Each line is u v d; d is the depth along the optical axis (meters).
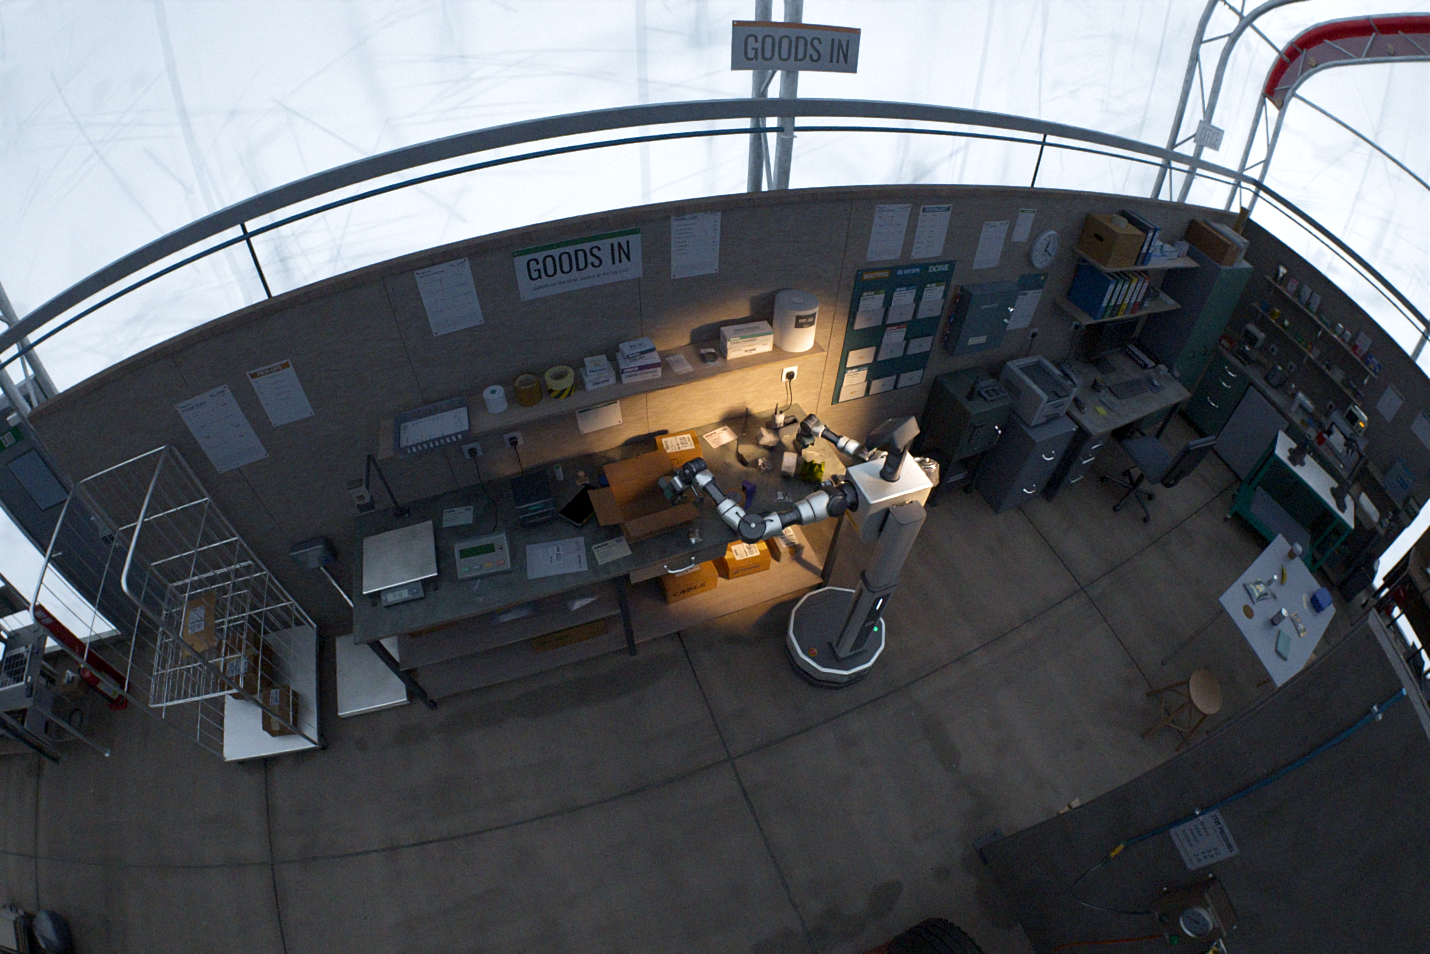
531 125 1.751
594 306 2.314
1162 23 2.291
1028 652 3.043
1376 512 2.652
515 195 2.222
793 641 2.882
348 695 2.747
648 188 2.415
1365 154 2.063
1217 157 3.378
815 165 2.589
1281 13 1.959
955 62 2.341
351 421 2.228
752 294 2.548
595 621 2.895
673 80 2.087
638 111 1.846
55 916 1.191
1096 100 2.697
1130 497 3.872
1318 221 2.898
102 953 1.265
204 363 1.741
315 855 2.166
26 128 0.889
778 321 2.528
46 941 0.976
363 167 1.612
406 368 2.173
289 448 2.177
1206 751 1.066
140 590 2.638
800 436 2.736
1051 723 2.723
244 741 2.385
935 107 2.168
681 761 2.695
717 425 3.025
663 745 2.753
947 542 3.616
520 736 2.755
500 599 2.306
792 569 3.315
